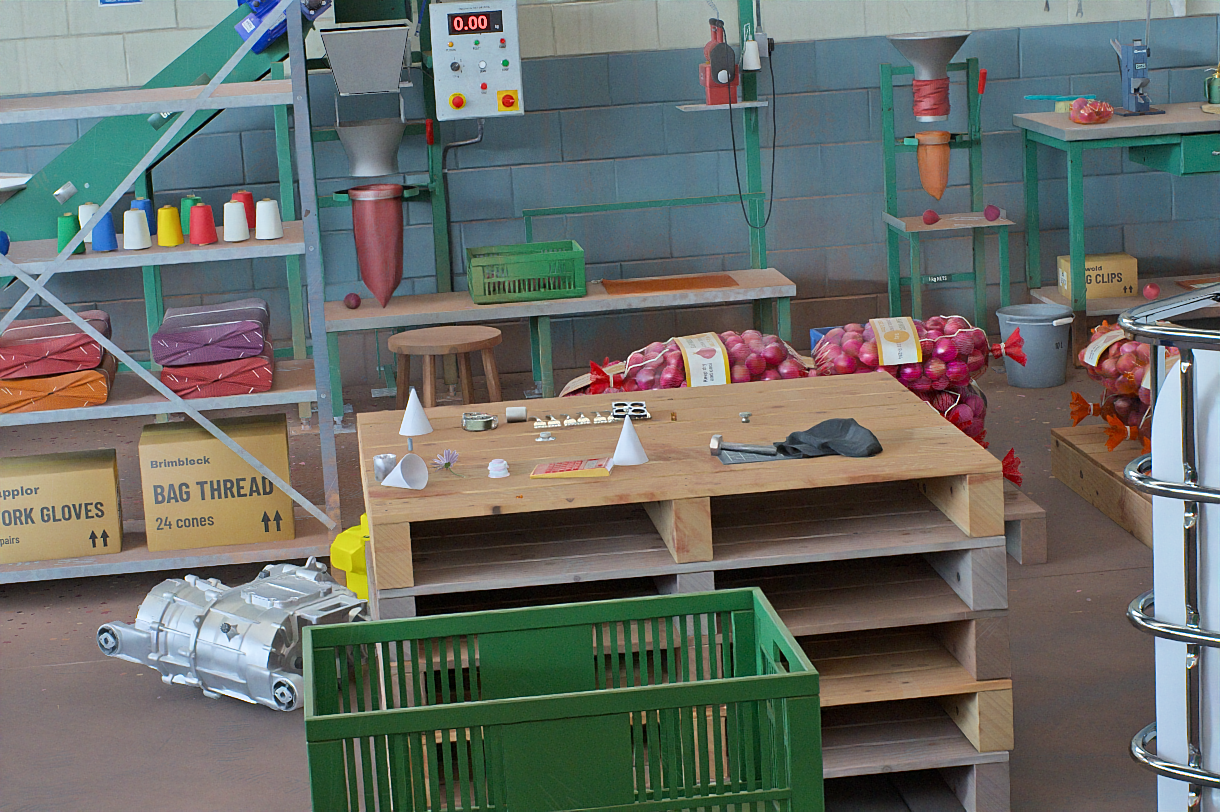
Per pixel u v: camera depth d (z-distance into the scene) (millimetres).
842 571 5447
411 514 4926
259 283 10063
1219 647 3750
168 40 9856
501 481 5132
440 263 9719
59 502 7208
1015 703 5899
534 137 10086
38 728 6137
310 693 3140
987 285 10413
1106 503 7505
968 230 10358
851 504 5391
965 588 5131
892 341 6930
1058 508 7632
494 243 10144
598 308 9353
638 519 5373
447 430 5645
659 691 3084
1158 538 3860
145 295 9209
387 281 9615
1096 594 6725
